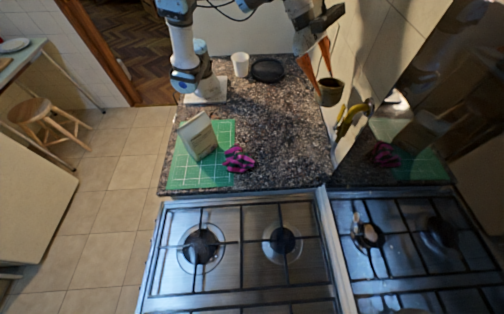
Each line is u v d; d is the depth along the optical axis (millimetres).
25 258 1229
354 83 588
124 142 1901
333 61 729
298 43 498
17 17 1437
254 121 842
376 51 477
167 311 499
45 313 1196
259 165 723
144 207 1553
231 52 1110
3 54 1395
